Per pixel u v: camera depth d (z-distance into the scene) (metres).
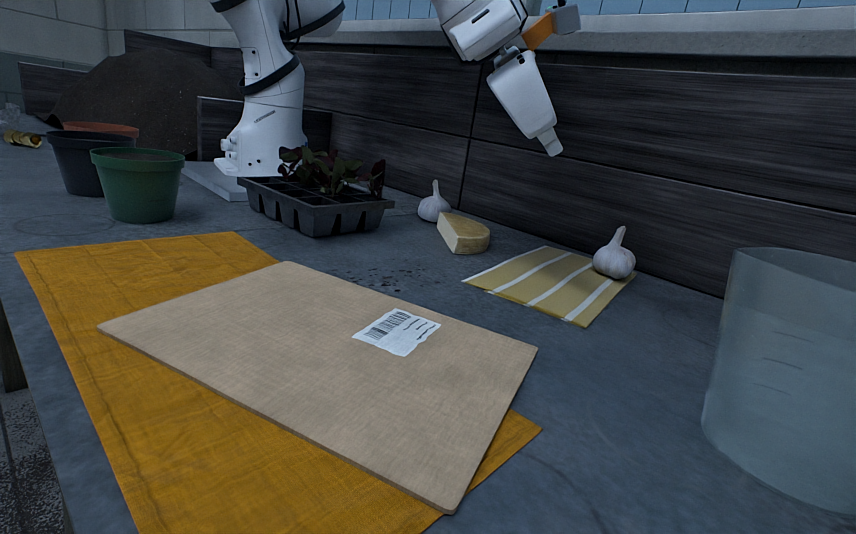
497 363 0.370
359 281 0.501
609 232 0.733
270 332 0.361
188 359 0.311
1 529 1.082
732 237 0.616
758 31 0.576
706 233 0.637
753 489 0.278
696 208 0.642
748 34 0.583
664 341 0.468
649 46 0.663
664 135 0.658
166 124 1.014
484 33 0.440
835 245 0.546
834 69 0.558
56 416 0.252
